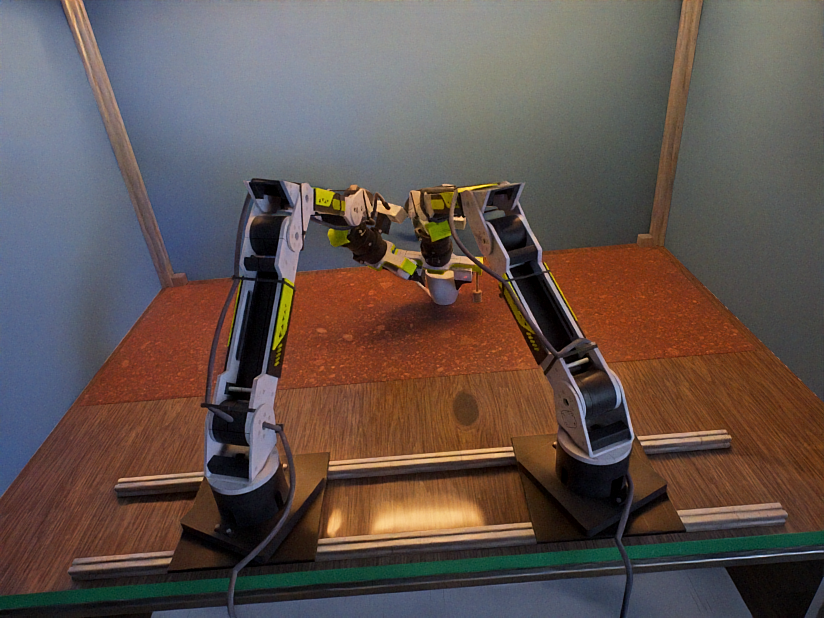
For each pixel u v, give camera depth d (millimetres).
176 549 723
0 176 916
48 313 1005
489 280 1349
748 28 1014
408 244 1445
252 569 719
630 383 980
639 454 802
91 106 1197
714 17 1120
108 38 1182
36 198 999
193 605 756
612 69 1247
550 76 1250
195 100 1250
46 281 1007
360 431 927
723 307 1168
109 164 1250
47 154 1039
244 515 718
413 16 1180
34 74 1021
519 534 710
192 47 1196
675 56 1232
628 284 1280
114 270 1234
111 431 976
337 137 1302
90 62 1183
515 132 1310
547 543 695
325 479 808
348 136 1301
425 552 718
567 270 1363
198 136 1290
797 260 934
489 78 1247
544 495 752
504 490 798
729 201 1122
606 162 1353
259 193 772
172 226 1399
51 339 1007
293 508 747
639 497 720
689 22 1177
